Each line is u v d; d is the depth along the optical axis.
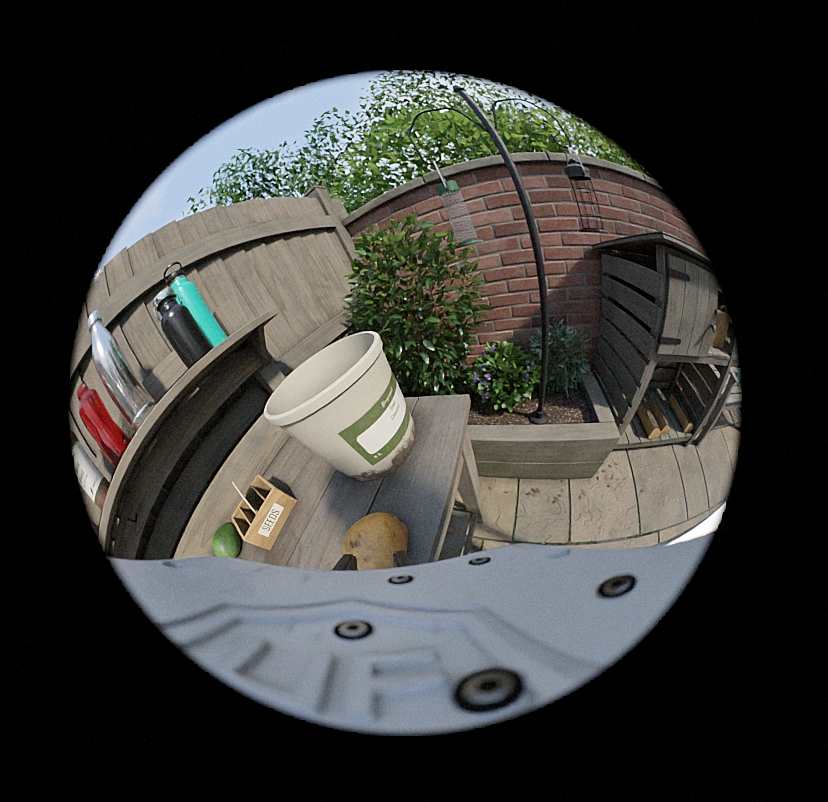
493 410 0.947
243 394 0.469
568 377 0.723
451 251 0.525
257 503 0.317
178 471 0.278
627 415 0.525
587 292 0.631
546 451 0.698
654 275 0.180
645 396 0.675
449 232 0.512
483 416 0.951
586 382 0.735
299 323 0.668
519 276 0.752
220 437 0.397
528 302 0.830
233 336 0.284
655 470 0.473
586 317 0.722
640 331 0.356
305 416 0.184
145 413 0.146
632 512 0.451
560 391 0.833
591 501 0.639
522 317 0.904
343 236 0.794
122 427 0.120
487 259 0.754
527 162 0.292
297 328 0.664
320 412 0.191
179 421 0.247
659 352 0.286
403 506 0.250
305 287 0.670
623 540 0.396
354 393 0.204
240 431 0.455
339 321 0.823
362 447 0.241
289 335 0.630
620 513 0.496
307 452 0.429
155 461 0.179
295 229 0.546
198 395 0.292
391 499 0.265
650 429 0.516
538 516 0.742
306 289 0.676
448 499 0.243
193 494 0.293
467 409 0.349
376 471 0.283
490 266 0.775
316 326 0.746
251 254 0.439
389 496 0.270
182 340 0.197
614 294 0.465
